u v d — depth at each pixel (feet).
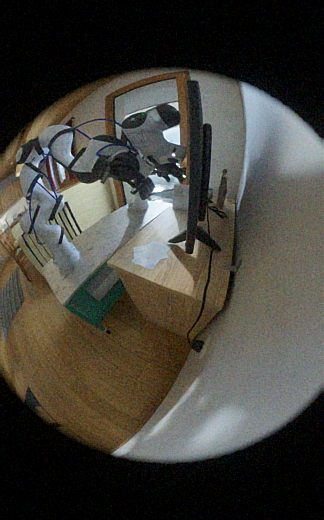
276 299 0.312
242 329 0.496
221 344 0.684
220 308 0.904
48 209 1.070
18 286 3.223
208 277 1.057
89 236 2.399
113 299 2.441
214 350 0.755
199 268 1.168
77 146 3.099
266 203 0.580
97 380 1.628
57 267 1.735
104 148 0.617
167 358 2.143
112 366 1.945
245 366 0.288
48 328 2.291
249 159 1.158
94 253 1.974
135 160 0.681
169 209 2.161
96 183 3.856
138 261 1.254
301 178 0.169
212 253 1.281
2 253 3.920
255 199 0.871
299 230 0.237
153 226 1.734
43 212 1.014
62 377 1.387
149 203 3.495
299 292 0.199
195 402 0.408
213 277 1.089
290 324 0.190
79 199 3.521
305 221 0.199
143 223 2.581
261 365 0.212
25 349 1.424
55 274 1.658
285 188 0.310
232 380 0.297
